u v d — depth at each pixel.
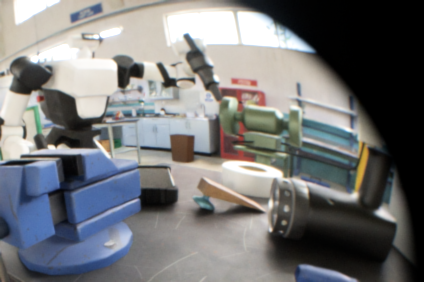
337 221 0.304
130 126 6.064
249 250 0.372
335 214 0.302
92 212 0.372
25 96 0.840
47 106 0.987
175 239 0.416
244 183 0.563
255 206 0.479
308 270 0.276
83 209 0.358
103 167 0.333
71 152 0.321
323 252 0.349
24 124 0.963
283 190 0.339
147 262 0.370
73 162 0.308
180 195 0.586
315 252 0.352
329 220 0.310
